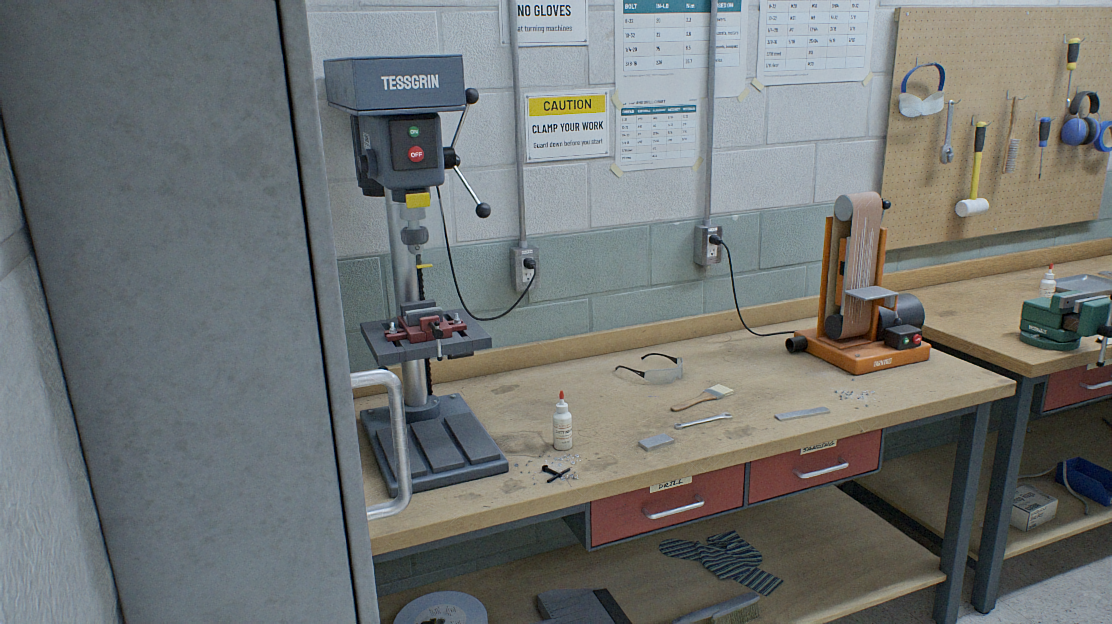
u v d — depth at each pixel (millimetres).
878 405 1954
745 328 2523
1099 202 3018
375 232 2010
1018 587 2515
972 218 2778
